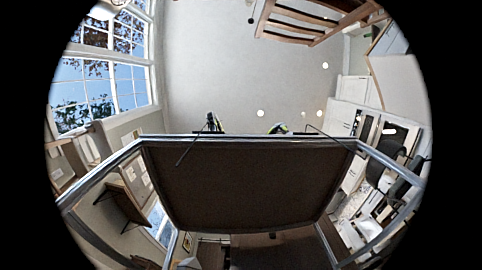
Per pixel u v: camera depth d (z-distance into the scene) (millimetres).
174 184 727
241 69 2255
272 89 2422
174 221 851
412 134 680
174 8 1653
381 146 781
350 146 617
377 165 760
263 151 646
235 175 703
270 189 762
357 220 1183
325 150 663
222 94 2436
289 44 2055
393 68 438
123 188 973
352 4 324
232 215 866
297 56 2150
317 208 908
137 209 1117
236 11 1778
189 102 2469
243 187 744
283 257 771
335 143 603
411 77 341
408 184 551
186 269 1377
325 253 720
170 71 2192
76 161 485
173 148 624
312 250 780
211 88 2380
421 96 329
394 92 546
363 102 1581
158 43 1877
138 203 1493
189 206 817
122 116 1326
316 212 936
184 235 2984
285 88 2416
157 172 687
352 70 2005
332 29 397
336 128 2146
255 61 2198
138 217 1190
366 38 1399
